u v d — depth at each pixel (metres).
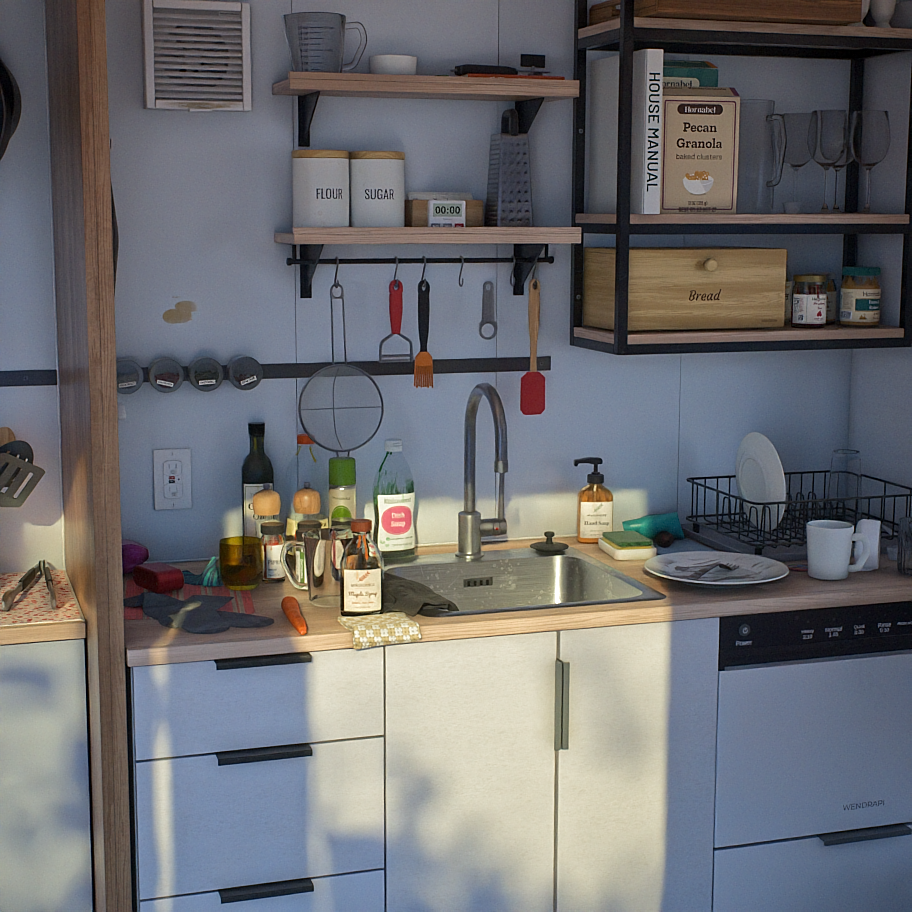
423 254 3.077
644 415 3.276
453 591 3.014
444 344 3.117
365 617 2.585
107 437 2.362
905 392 3.225
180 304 2.942
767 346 3.072
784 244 3.320
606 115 3.059
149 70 2.826
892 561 3.038
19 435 2.887
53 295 2.867
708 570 2.839
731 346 3.048
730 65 3.222
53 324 2.877
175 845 2.488
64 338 2.736
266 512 2.893
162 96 2.840
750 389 3.344
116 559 2.393
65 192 2.581
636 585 2.827
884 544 3.179
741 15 2.879
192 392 2.974
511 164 2.977
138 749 2.446
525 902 2.697
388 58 2.893
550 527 3.246
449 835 2.634
